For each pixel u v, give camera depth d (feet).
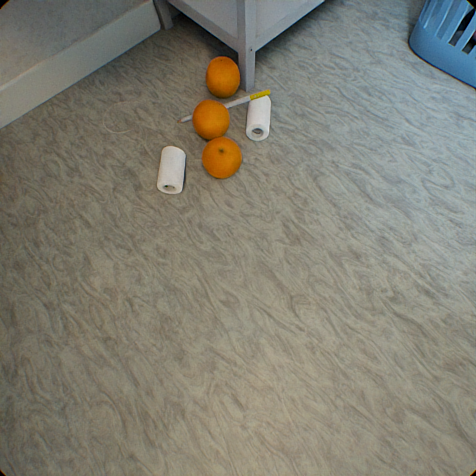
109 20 1.622
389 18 1.699
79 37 1.580
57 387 1.084
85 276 1.243
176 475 0.953
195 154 1.444
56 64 1.569
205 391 1.037
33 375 1.107
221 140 1.187
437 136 1.368
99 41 1.635
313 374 1.030
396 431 0.951
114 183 1.417
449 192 1.255
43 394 1.079
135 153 1.478
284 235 1.241
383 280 1.135
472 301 1.082
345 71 1.574
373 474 0.914
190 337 1.112
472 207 1.221
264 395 1.017
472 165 1.295
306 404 0.997
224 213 1.304
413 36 1.536
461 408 0.961
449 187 1.264
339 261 1.178
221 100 1.569
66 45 1.564
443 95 1.456
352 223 1.236
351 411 0.980
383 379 1.008
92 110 1.619
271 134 1.453
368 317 1.088
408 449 0.931
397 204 1.253
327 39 1.680
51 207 1.393
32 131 1.592
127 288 1.207
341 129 1.430
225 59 1.382
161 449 0.982
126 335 1.134
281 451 0.953
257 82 1.598
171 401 1.034
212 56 1.708
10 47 1.399
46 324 1.177
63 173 1.466
